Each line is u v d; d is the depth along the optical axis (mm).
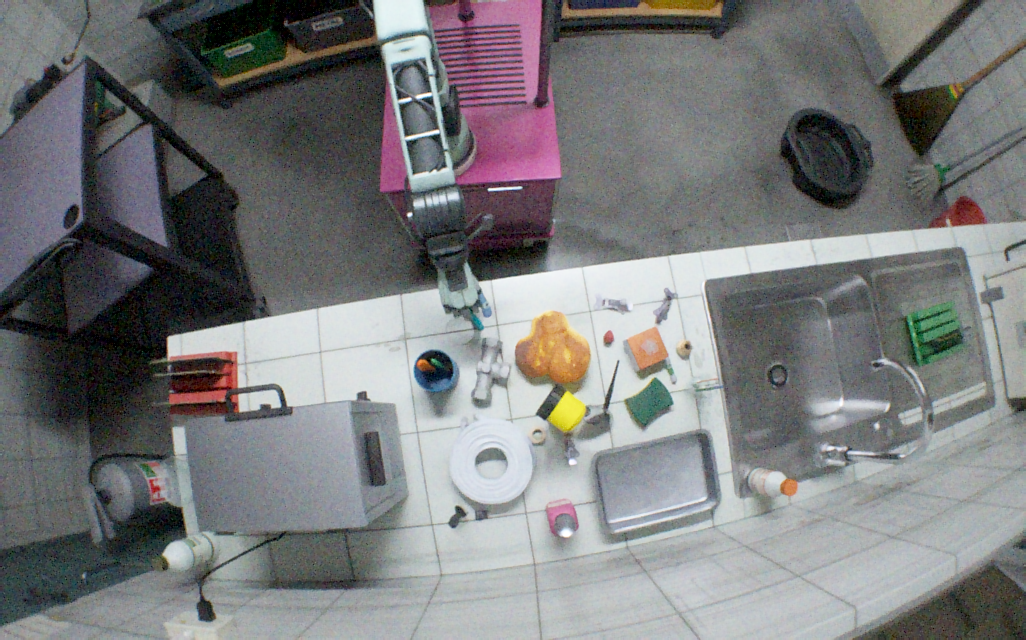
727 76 2105
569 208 1964
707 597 624
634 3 1934
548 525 958
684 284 1047
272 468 682
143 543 1318
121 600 706
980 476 684
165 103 1948
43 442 1444
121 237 971
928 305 1054
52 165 873
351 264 1916
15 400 1319
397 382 1005
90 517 1010
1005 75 1391
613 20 1992
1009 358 979
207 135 2030
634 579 765
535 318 991
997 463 703
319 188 1974
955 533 520
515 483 919
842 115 2091
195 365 964
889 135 2084
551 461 981
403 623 693
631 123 2041
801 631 451
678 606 618
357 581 929
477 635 630
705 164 2012
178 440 971
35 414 1426
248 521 666
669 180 1994
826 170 2024
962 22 1527
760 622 503
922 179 2044
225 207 1757
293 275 1906
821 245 1071
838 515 799
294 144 2014
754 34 2167
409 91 671
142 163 1282
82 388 1769
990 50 1425
